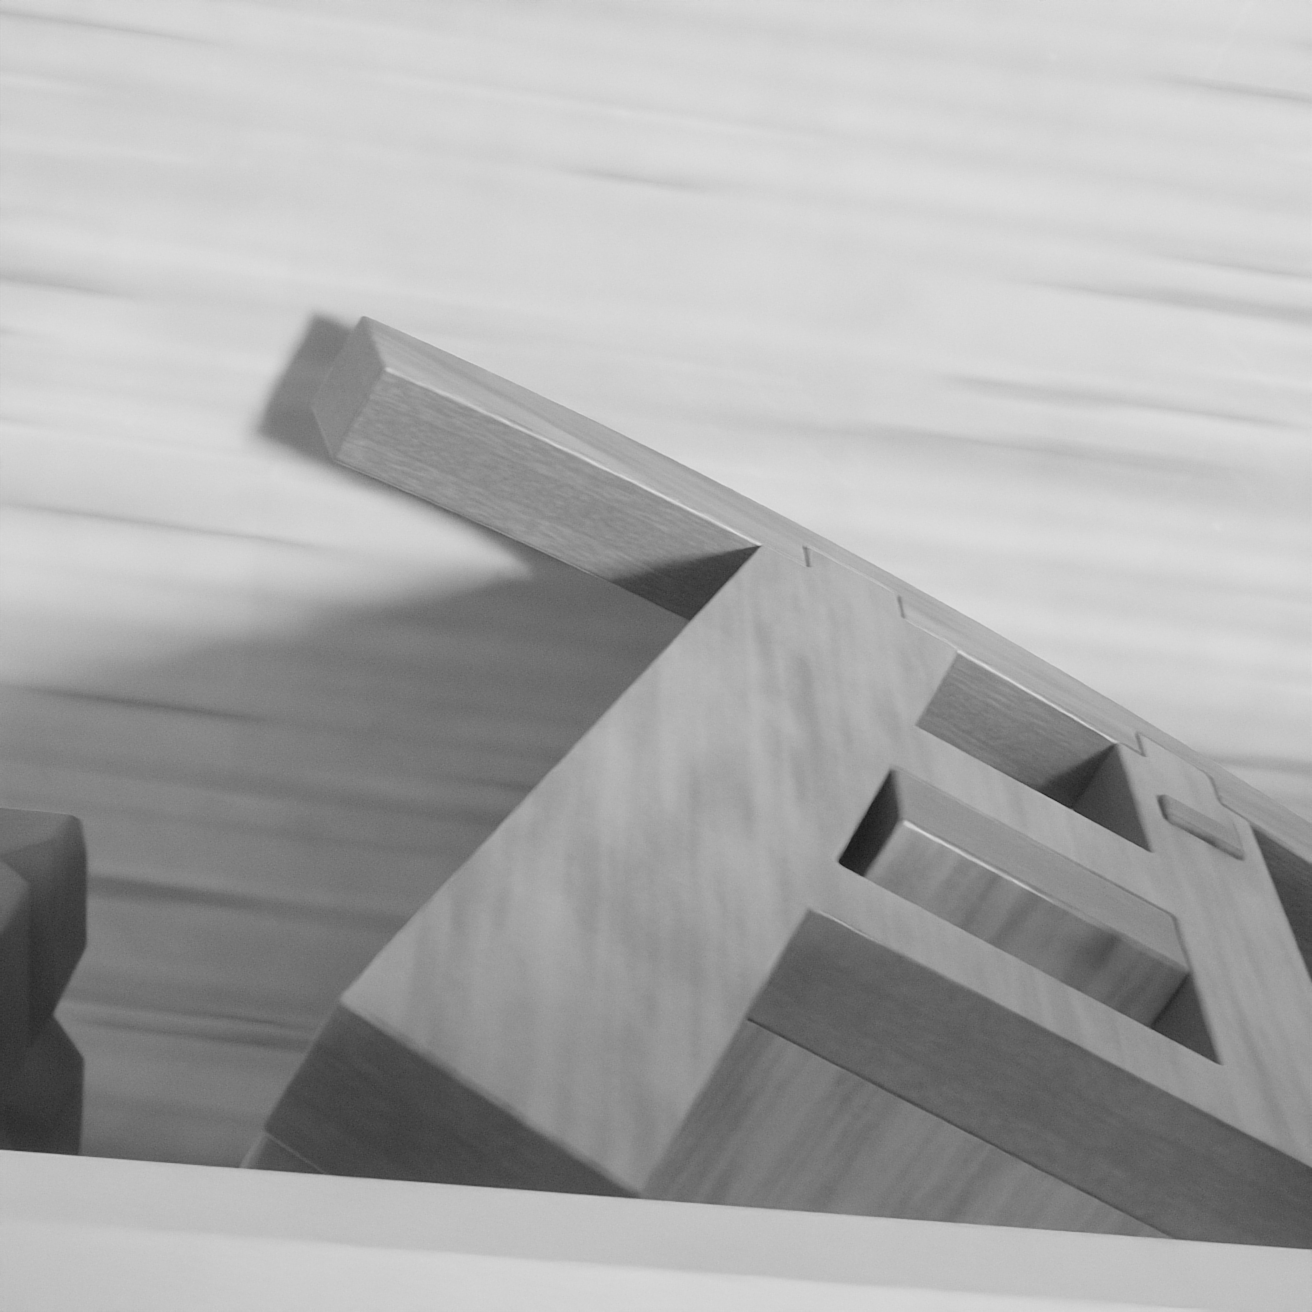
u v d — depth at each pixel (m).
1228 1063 0.124
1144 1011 0.131
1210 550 0.157
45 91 0.148
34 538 0.156
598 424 0.151
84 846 0.120
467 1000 0.095
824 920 0.115
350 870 0.163
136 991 0.165
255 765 0.161
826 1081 0.132
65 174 0.150
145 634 0.158
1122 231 0.151
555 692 0.159
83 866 0.120
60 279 0.151
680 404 0.154
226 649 0.158
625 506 0.147
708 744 0.123
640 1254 0.066
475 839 0.162
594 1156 0.091
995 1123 0.118
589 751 0.116
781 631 0.139
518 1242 0.067
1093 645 0.159
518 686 0.159
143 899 0.163
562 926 0.103
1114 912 0.131
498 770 0.161
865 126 0.149
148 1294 0.063
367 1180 0.071
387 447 0.143
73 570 0.157
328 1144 0.093
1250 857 0.147
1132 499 0.156
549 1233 0.067
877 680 0.140
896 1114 0.132
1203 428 0.155
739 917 0.111
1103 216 0.151
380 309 0.152
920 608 0.153
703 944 0.107
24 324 0.152
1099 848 0.137
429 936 0.098
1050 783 0.153
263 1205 0.068
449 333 0.152
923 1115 0.133
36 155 0.149
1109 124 0.149
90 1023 0.166
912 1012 0.117
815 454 0.155
